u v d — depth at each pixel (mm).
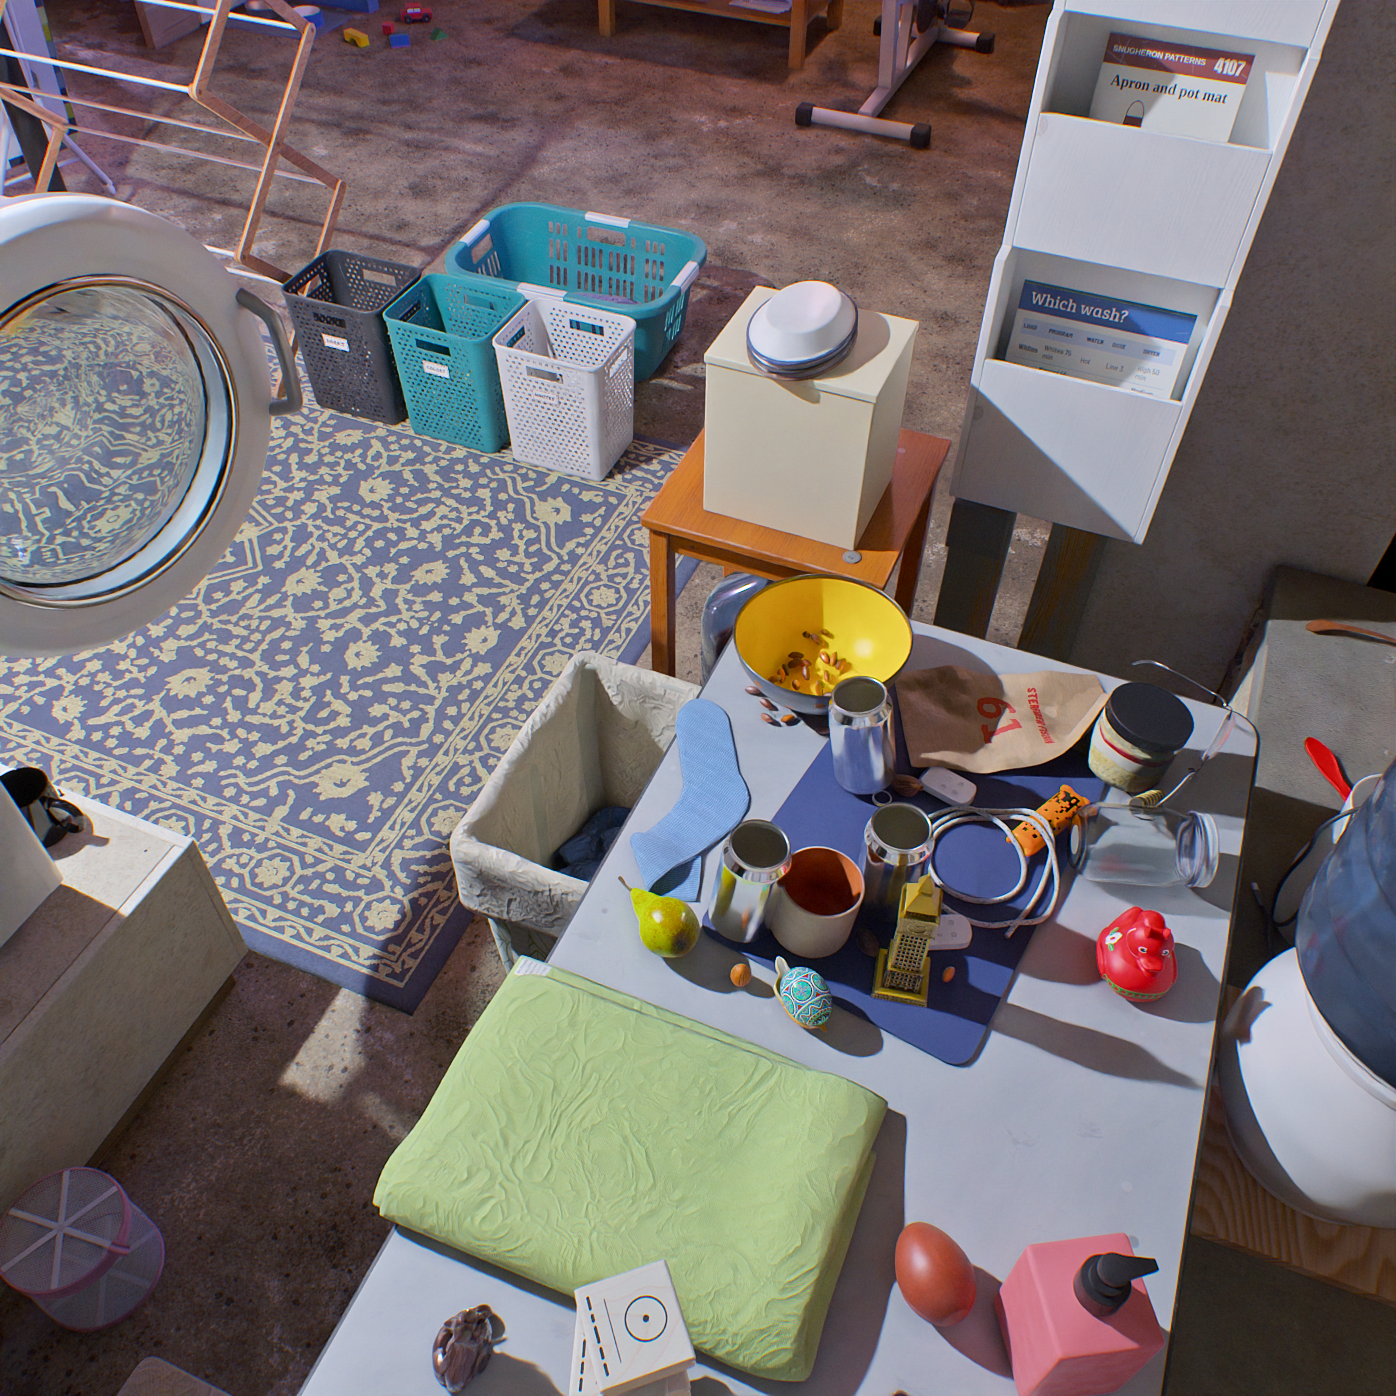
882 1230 1011
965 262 3622
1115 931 1163
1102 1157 1054
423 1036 1943
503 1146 1031
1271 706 1655
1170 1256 1000
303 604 2596
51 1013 1598
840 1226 978
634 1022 1124
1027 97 4434
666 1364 775
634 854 1248
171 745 2331
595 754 1745
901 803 1150
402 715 2389
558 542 2741
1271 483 1781
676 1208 1000
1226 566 1905
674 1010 1142
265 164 2805
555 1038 1105
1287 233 1541
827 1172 1000
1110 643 2098
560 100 4364
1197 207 1357
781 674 1405
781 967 1157
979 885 1235
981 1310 971
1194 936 1203
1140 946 1109
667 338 3181
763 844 1167
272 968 2021
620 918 1209
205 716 2381
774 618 1438
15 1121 1595
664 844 1257
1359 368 1621
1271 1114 1093
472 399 2841
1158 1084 1100
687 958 1179
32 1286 1532
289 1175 1793
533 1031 1107
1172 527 1895
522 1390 928
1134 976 1129
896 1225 1014
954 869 1248
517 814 1523
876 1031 1131
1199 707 1408
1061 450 1608
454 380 2820
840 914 1116
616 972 1168
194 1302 1675
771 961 1174
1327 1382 1102
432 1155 1015
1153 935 1105
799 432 1544
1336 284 1560
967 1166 1048
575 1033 1111
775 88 4459
